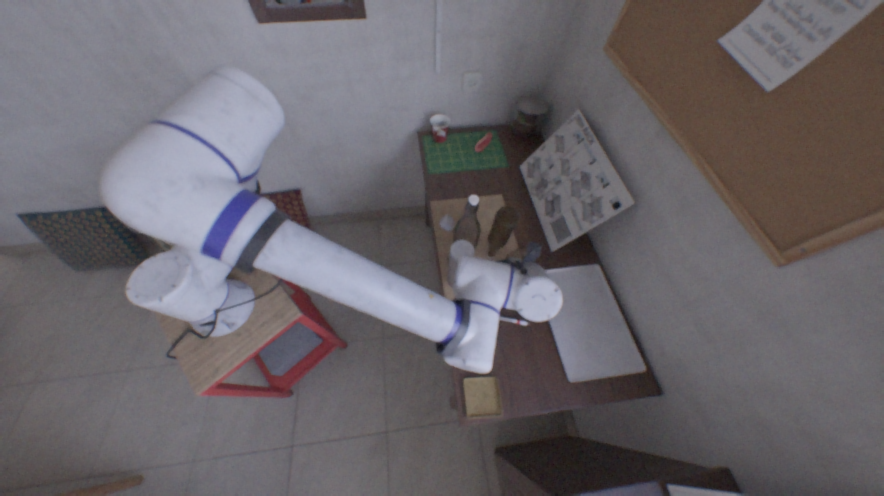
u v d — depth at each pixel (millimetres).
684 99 656
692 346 713
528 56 1166
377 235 1935
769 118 509
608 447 1040
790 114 481
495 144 1312
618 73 858
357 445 1353
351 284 456
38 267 1786
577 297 950
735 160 568
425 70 1162
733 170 573
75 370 1498
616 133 891
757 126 527
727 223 605
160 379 1482
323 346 1433
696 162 638
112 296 1700
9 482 1270
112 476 1285
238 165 423
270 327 971
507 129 1369
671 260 746
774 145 506
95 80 1040
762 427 580
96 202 1550
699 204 659
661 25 693
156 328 1611
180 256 787
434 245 1045
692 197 674
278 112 475
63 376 1483
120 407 1418
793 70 469
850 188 424
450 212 1115
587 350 866
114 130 1212
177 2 883
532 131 1261
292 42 1016
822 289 473
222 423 1390
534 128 1249
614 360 853
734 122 563
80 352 1542
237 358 920
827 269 465
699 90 621
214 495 1257
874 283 418
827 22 429
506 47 1125
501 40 1100
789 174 490
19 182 1376
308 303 1542
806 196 472
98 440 1350
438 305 533
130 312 1654
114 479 1280
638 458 855
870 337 428
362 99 1235
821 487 500
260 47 1017
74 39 930
